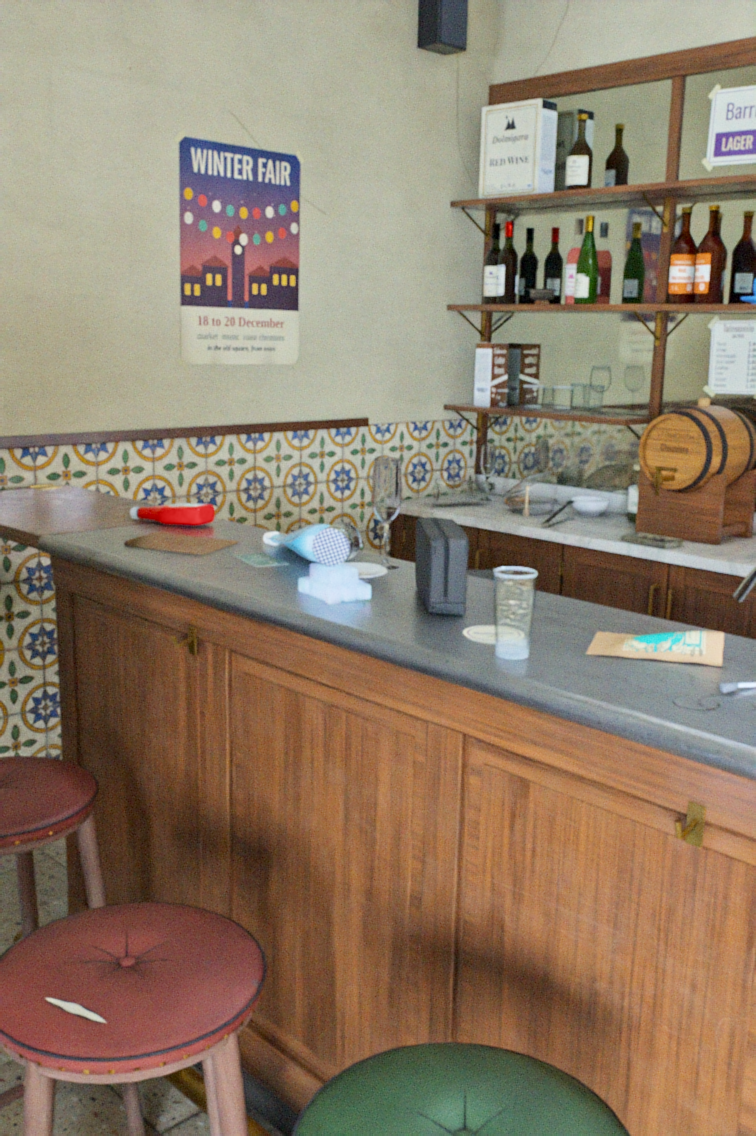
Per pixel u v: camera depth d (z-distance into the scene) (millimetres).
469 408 4276
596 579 3615
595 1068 1548
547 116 3956
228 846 2132
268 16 3520
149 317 3406
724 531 3538
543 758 1525
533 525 3794
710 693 1471
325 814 1912
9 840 1788
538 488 4342
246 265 3619
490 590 2032
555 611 1888
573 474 4227
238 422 3704
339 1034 1967
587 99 3966
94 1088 2299
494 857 1635
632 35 3816
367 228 3950
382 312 4067
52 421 3243
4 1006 1324
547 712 1474
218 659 2069
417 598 1960
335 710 1855
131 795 2392
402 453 4261
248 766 2060
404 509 4186
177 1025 1292
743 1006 1363
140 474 3477
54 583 2492
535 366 4289
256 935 2115
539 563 3777
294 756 1954
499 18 4207
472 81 4186
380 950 1854
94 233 3235
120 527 2586
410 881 1780
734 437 3495
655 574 3449
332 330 3918
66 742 2561
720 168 3640
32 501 2936
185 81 3356
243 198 3568
